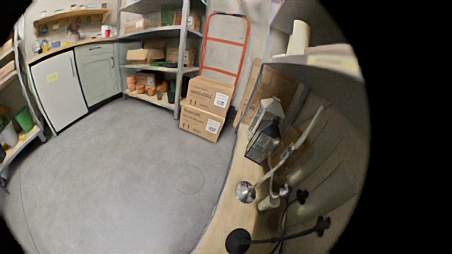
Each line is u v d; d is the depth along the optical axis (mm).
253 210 396
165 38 1110
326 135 244
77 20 576
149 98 1234
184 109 913
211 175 701
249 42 714
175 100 1027
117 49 1009
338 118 152
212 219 385
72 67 671
